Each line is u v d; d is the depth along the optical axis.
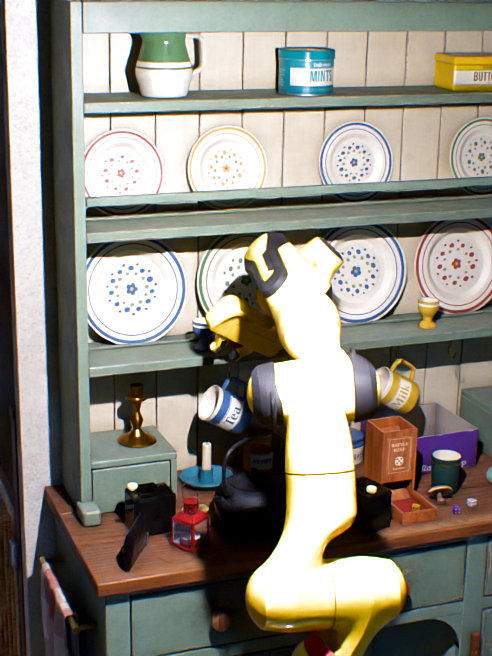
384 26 2.550
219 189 2.692
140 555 2.465
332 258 2.416
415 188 2.692
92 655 2.550
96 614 2.475
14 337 2.683
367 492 2.569
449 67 2.702
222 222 2.576
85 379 2.537
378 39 2.745
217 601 2.478
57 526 2.781
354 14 2.520
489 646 2.767
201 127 2.658
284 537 1.938
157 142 2.632
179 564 2.432
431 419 3.071
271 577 1.907
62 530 2.624
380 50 2.754
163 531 2.559
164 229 2.513
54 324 2.680
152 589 2.420
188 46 2.597
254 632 2.531
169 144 2.643
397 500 2.718
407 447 2.690
